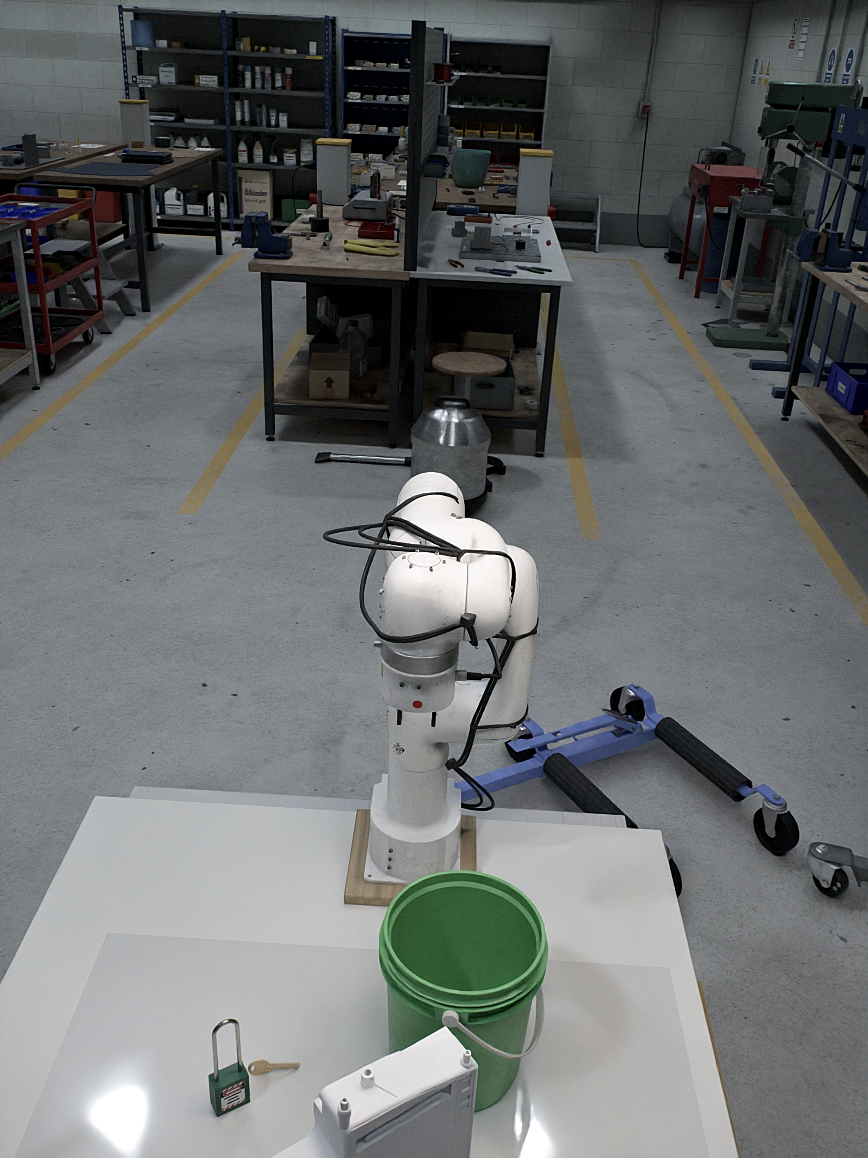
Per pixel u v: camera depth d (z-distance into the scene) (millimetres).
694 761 2846
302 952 1299
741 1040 2155
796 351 5685
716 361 6945
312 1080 1141
